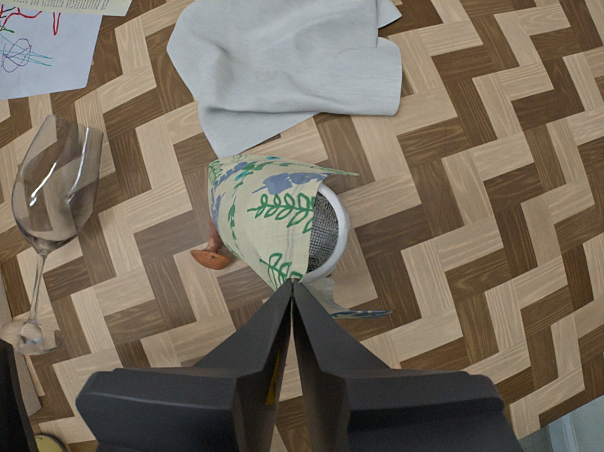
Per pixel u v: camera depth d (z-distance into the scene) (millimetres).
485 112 288
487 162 288
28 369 306
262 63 292
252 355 74
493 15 287
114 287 301
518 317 288
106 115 301
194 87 296
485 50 288
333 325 89
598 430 802
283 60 290
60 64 303
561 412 285
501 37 287
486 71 288
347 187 293
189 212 298
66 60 303
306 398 92
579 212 285
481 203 289
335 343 80
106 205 301
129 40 300
